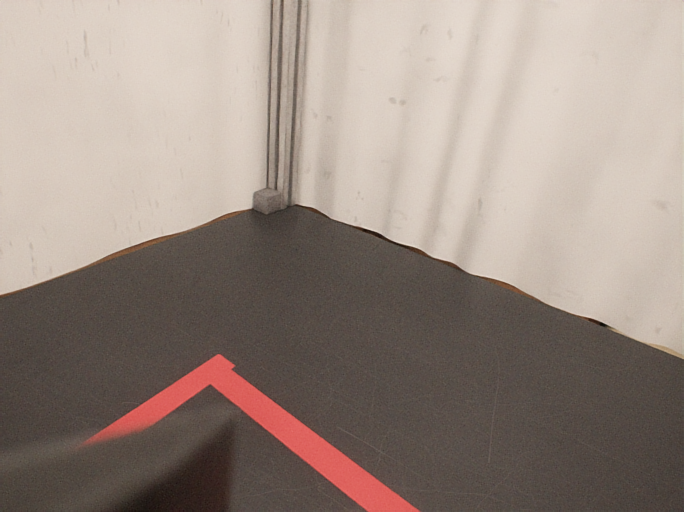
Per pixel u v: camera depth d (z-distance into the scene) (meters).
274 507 0.293
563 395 0.417
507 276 0.607
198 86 0.590
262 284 0.547
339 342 0.458
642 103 0.436
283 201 0.769
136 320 0.459
